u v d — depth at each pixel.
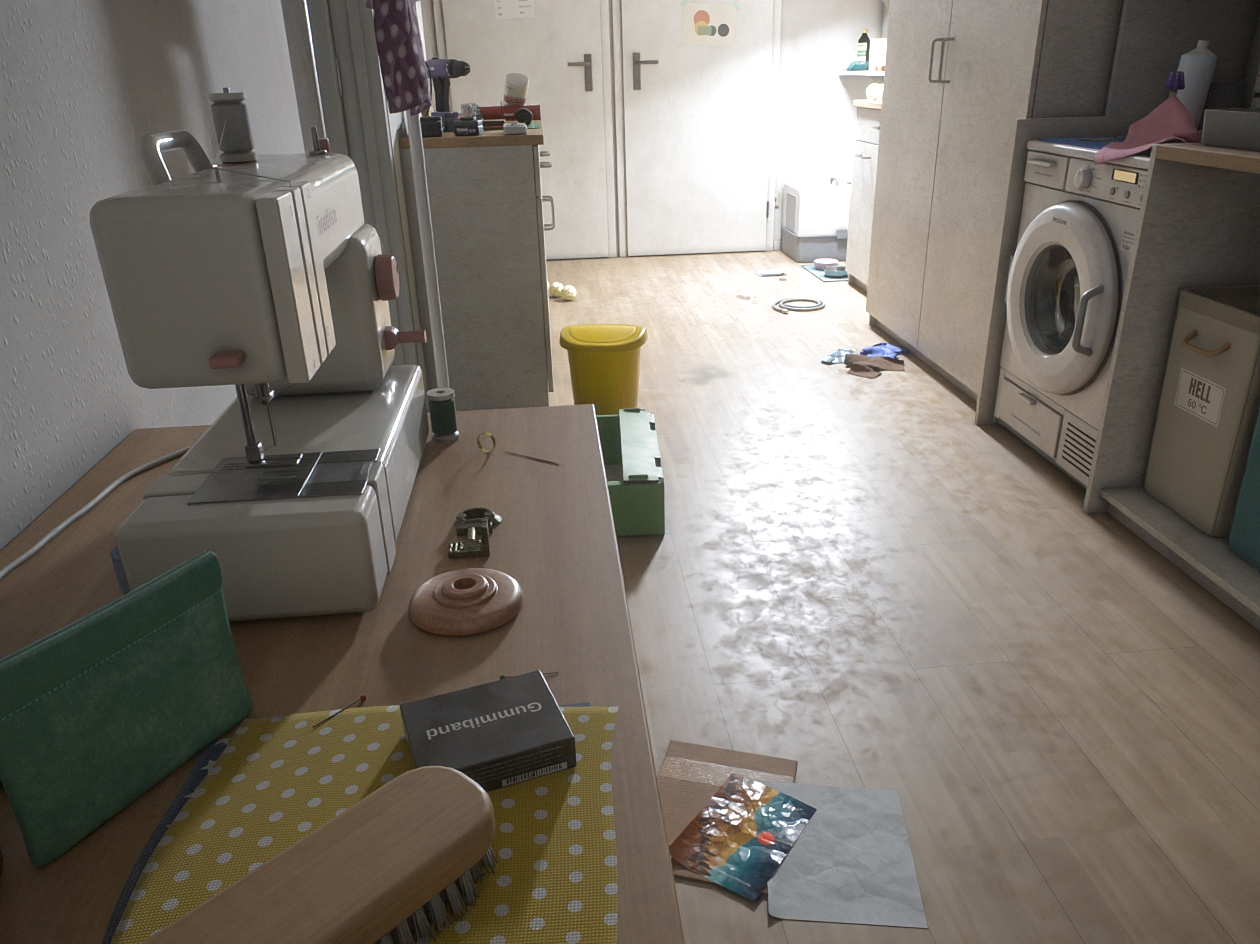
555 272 5.220
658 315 4.277
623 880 0.390
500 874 0.392
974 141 2.909
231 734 0.481
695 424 2.979
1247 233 2.083
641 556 2.189
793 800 1.450
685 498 2.475
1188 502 2.126
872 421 2.967
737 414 3.054
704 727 1.621
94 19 0.875
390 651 0.547
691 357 3.656
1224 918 1.241
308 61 0.841
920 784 1.482
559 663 0.532
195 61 1.128
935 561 2.136
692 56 5.165
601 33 5.086
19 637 0.570
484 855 0.370
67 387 0.787
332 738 0.474
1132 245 2.145
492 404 3.042
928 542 2.220
